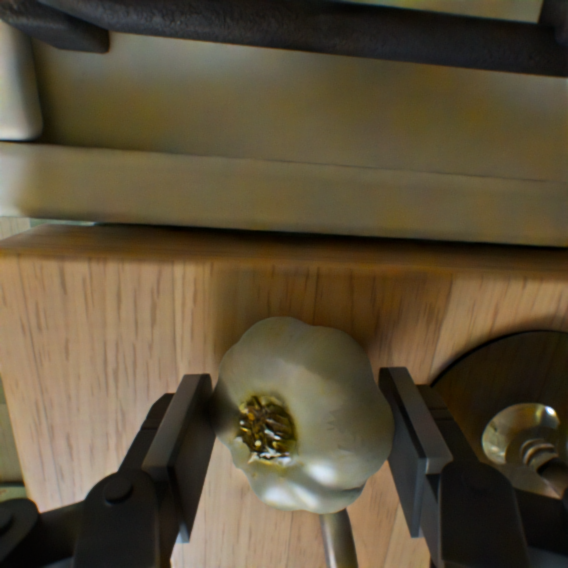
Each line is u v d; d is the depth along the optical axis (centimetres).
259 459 9.4
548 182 13.0
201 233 13.7
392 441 9.2
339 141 12.8
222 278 11.0
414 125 12.8
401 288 11.6
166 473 7.9
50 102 11.7
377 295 11.6
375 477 14.2
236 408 9.8
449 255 13.3
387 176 12.2
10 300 10.7
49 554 6.6
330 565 10.0
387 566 16.0
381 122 12.7
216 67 11.7
